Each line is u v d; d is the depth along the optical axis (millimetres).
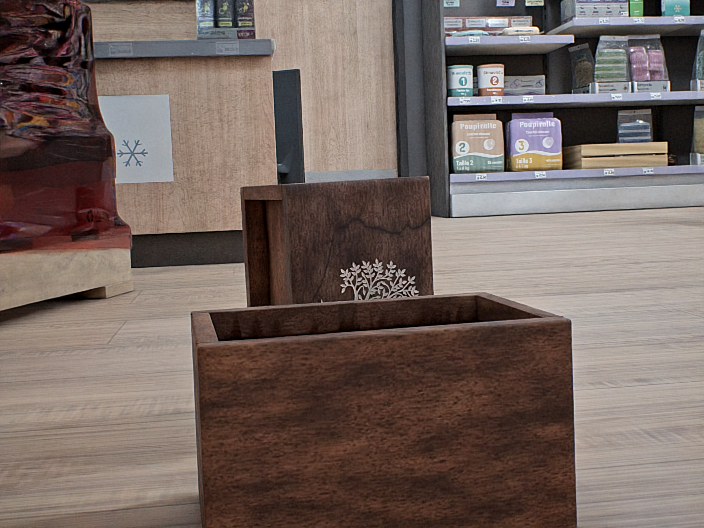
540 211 4134
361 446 397
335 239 591
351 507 398
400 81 4426
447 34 4330
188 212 2018
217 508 386
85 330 1130
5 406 734
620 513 450
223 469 384
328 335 396
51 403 738
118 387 790
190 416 678
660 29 4339
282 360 386
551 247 2162
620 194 4183
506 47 4209
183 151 2006
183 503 490
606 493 479
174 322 1169
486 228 3111
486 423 408
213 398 381
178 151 2004
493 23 4360
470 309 516
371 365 395
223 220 2031
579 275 1532
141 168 1995
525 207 4122
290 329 495
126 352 962
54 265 1319
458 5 4295
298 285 583
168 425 654
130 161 1990
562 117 4532
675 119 4618
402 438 400
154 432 637
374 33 4450
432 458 404
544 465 416
